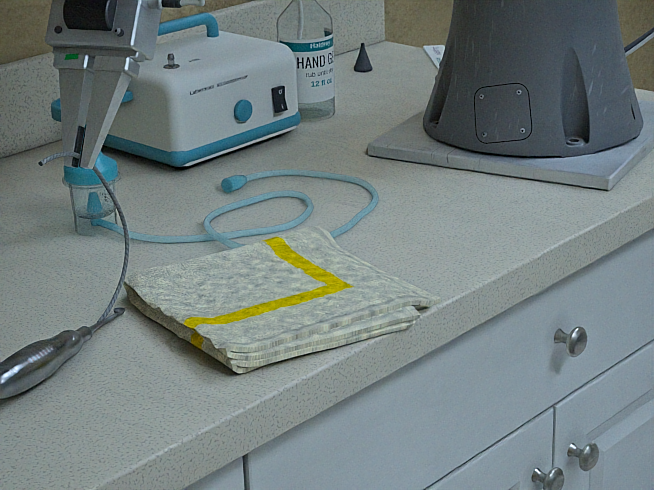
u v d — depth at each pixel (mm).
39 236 1331
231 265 1204
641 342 1499
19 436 978
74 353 1083
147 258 1272
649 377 1533
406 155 1494
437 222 1331
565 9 1426
